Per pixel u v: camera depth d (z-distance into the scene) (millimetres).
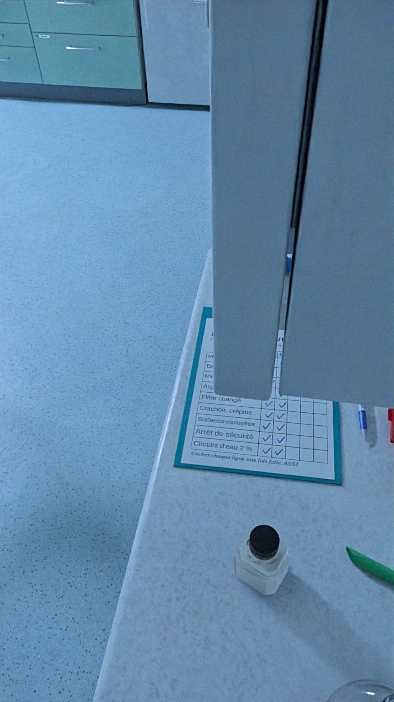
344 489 764
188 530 732
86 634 1474
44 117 3374
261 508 749
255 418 839
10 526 1675
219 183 128
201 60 3152
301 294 147
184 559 707
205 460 794
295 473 777
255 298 152
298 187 135
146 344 2142
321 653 634
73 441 1864
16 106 3475
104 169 2976
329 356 162
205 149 3083
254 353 168
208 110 3380
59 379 2040
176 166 2977
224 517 742
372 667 624
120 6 3012
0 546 1636
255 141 119
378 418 838
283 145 119
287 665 627
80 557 1607
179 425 839
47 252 2527
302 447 804
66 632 1479
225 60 108
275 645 640
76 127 3284
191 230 2607
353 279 141
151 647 642
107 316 2248
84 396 1986
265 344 165
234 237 138
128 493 1734
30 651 1452
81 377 2043
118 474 1778
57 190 2855
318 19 108
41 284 2386
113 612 1507
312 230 132
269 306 153
